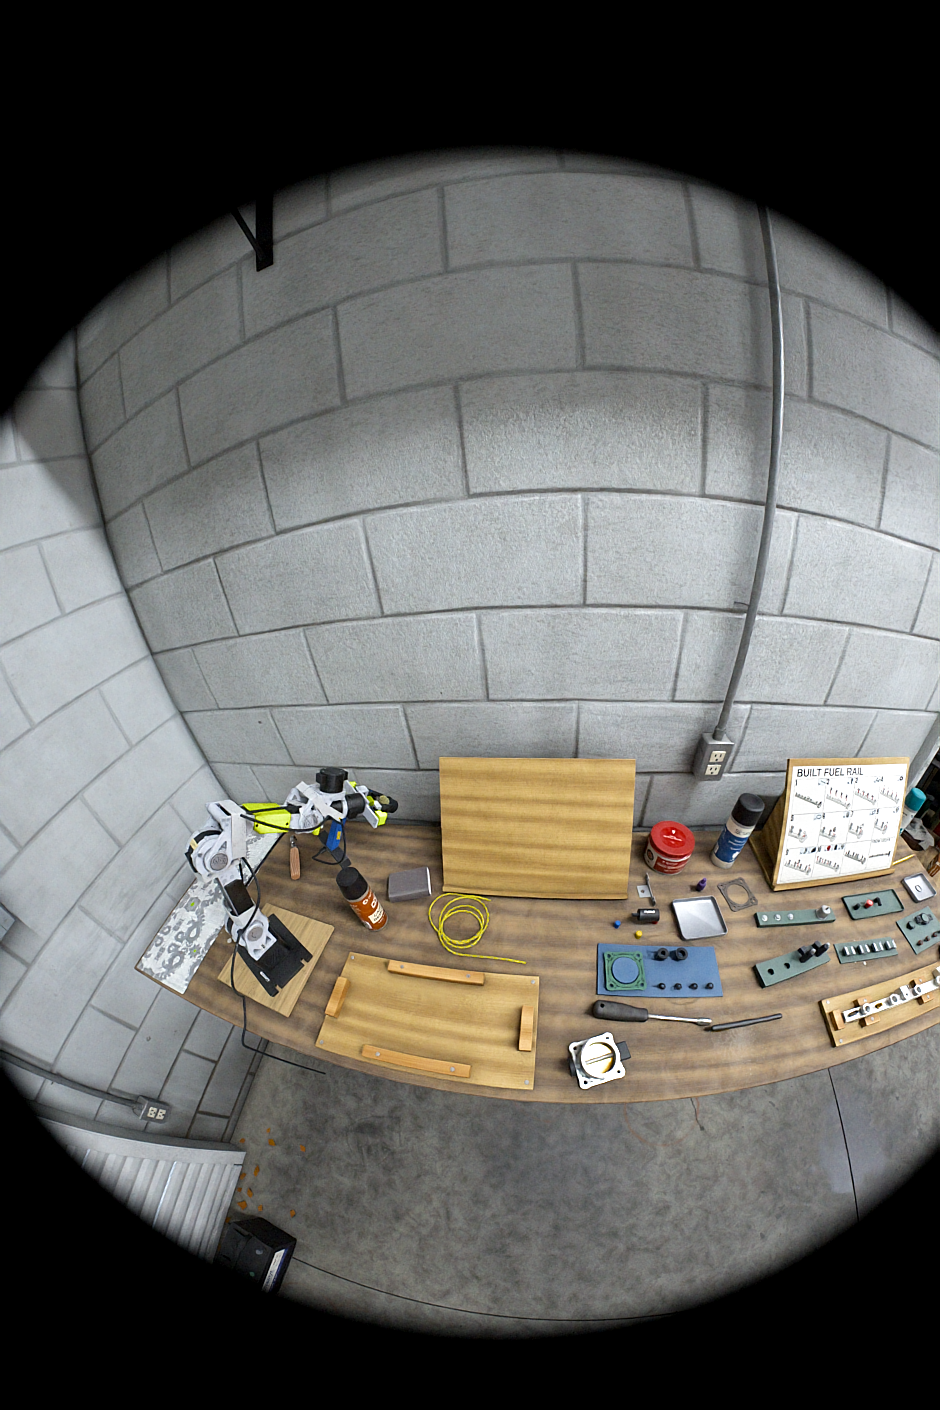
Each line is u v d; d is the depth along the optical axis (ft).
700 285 0.850
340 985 1.904
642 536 1.721
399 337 1.192
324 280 0.942
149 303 0.761
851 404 1.006
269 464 1.605
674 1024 1.665
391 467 1.628
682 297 0.918
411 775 2.963
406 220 0.736
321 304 1.037
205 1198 1.407
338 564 1.977
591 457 1.517
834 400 1.030
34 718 1.423
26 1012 0.923
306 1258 1.289
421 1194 2.150
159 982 1.798
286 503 1.753
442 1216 1.948
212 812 1.645
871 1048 1.151
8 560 1.021
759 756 2.459
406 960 2.162
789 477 1.367
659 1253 1.384
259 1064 3.218
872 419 1.008
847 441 1.143
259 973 1.946
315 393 1.366
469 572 1.954
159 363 1.081
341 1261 1.351
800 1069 1.236
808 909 2.047
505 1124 2.849
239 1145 2.257
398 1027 1.752
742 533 1.609
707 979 1.846
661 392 1.260
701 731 2.398
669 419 1.337
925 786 4.343
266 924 1.954
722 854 2.494
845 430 1.110
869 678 1.931
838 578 1.615
